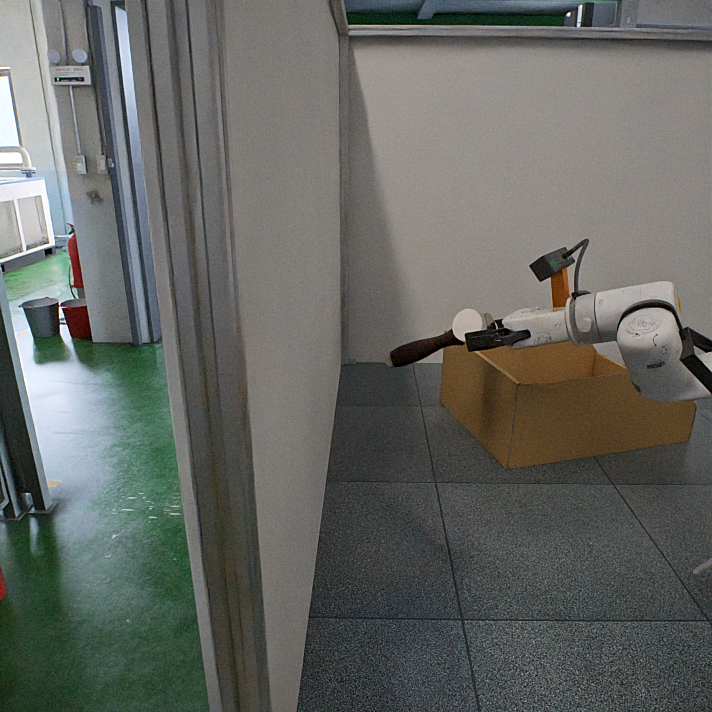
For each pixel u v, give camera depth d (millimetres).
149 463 2716
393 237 1394
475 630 675
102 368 3862
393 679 612
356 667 626
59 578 1986
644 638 662
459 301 1446
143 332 4340
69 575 2001
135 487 2525
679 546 816
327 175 936
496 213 1369
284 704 487
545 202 1357
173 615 1836
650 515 886
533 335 863
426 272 1422
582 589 737
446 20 1689
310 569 713
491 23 1690
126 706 1528
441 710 577
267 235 386
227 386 212
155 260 196
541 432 1003
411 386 1360
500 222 1376
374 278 1430
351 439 1116
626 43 1235
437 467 1020
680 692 593
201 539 237
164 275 197
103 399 3393
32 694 1556
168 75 175
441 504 915
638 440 1073
